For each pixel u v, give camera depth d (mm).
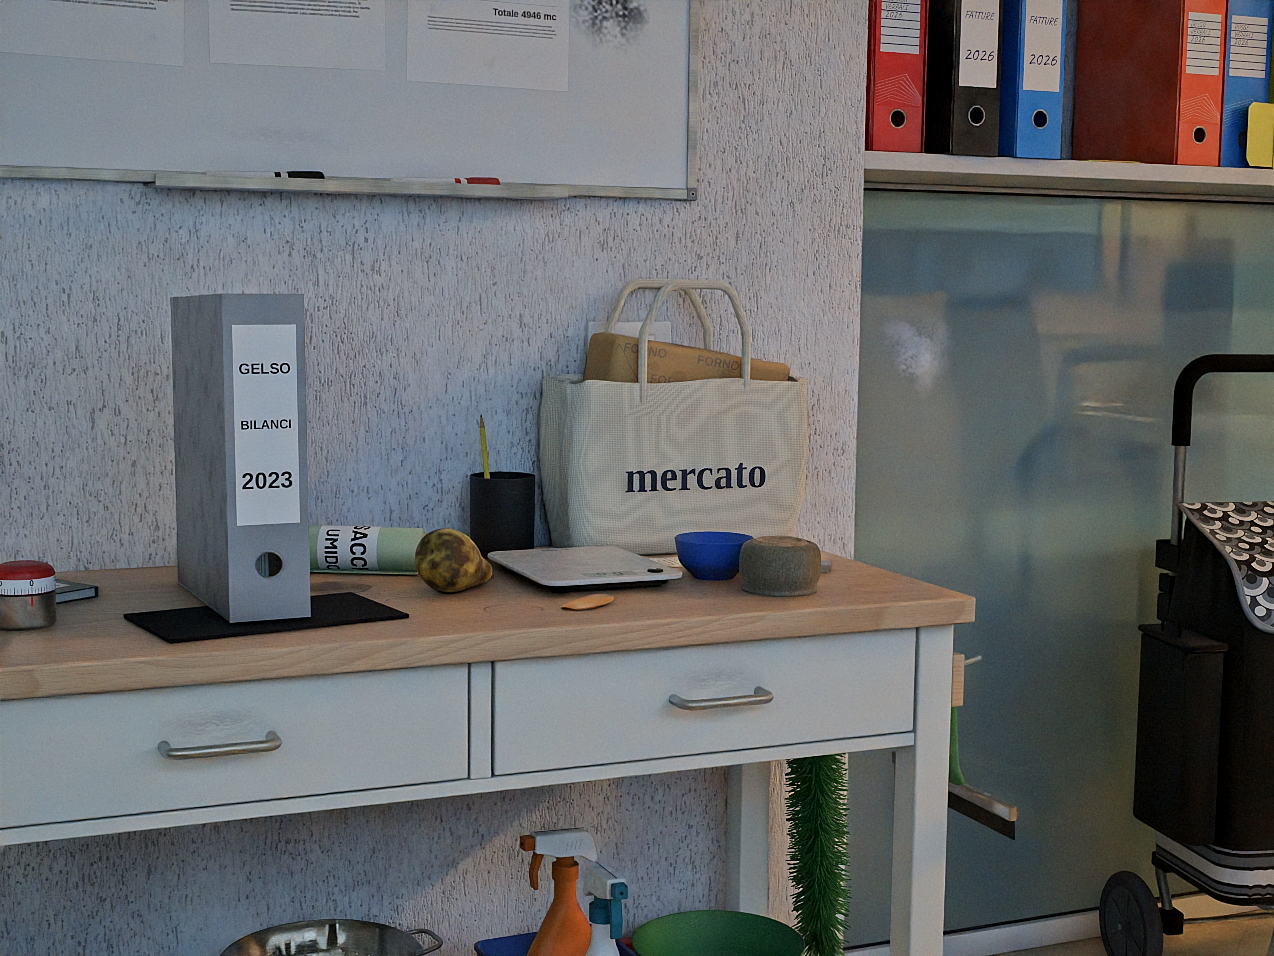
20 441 2009
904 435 2828
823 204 2388
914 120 2455
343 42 2094
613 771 1816
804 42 2350
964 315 2848
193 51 2027
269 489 1711
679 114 2277
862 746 1934
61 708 1586
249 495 1703
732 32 2306
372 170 2126
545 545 2281
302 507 1727
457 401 2212
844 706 1917
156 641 1656
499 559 2046
